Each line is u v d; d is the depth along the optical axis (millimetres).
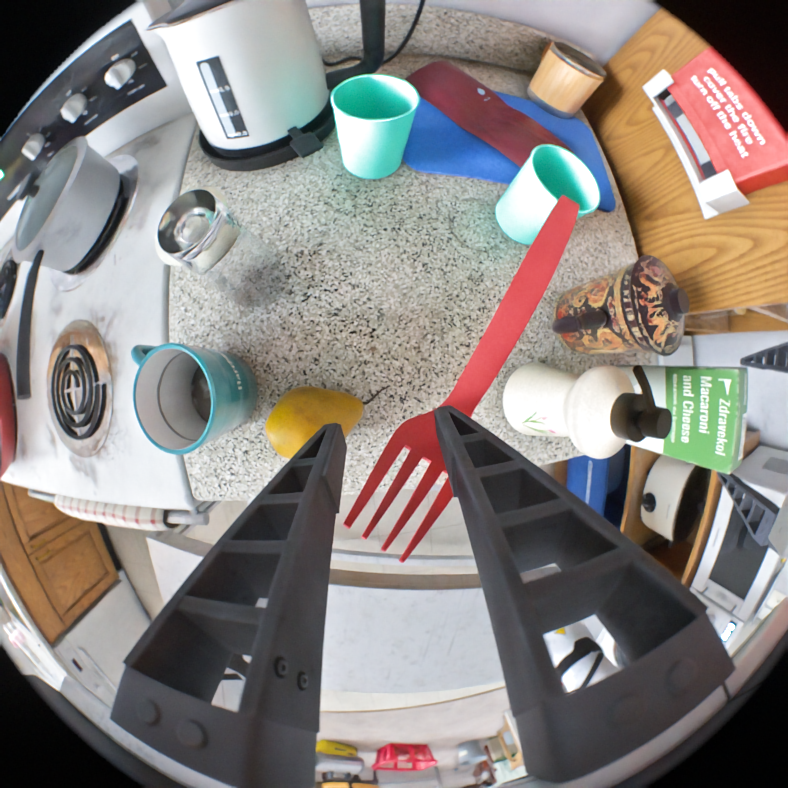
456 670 503
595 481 1019
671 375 215
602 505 943
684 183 199
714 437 162
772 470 308
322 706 1318
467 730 1486
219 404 190
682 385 201
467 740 1517
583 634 444
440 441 88
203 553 444
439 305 289
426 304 287
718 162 114
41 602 380
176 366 222
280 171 262
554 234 127
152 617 1165
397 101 201
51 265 190
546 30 169
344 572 502
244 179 258
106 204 213
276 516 61
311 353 281
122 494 272
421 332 289
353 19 176
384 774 1530
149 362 181
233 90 143
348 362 285
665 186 234
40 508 610
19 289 217
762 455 392
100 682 422
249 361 276
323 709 1322
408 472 92
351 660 475
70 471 259
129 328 262
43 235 137
